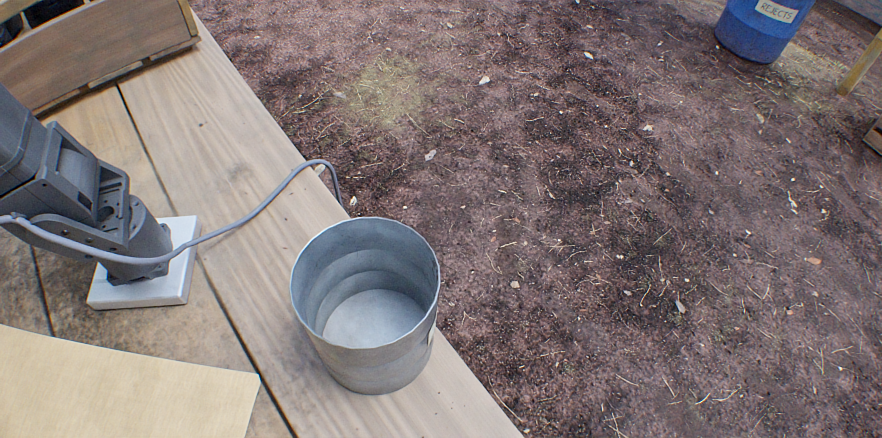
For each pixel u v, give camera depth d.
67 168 0.298
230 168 0.493
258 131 0.527
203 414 0.349
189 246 0.401
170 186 0.473
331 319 0.403
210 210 0.460
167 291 0.386
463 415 0.370
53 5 0.518
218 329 0.391
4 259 0.403
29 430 0.320
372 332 0.400
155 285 0.388
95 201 0.317
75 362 0.357
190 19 0.563
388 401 0.371
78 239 0.304
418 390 0.378
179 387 0.358
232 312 0.401
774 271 1.464
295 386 0.371
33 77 0.467
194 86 0.564
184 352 0.377
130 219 0.358
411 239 0.337
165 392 0.354
